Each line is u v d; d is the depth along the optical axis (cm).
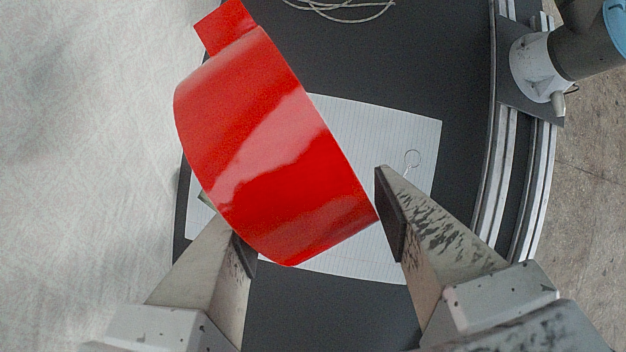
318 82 41.6
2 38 10.1
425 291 5.4
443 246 5.4
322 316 42.9
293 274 43.1
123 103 26.6
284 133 5.9
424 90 40.1
